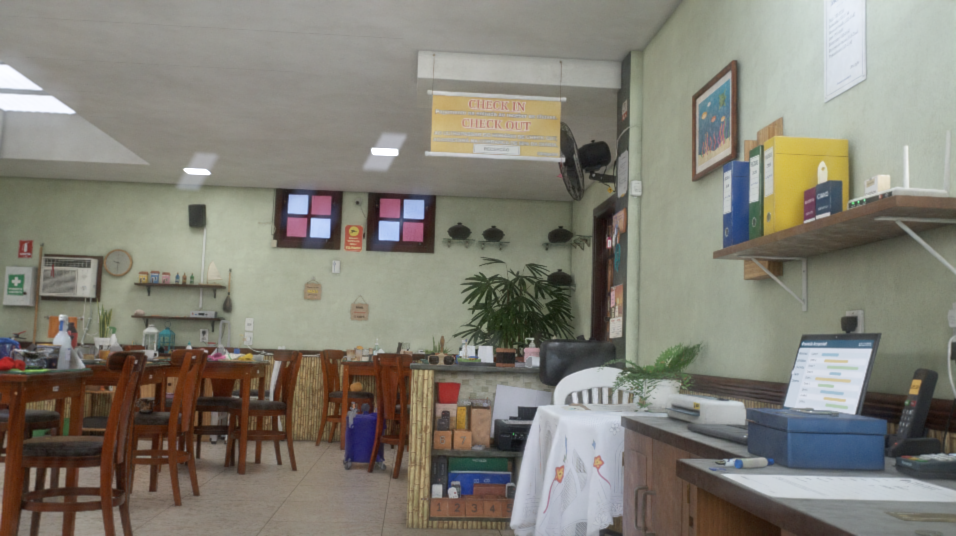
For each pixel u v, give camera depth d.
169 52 4.640
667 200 3.860
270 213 8.632
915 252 1.934
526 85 4.550
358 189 8.573
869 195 1.768
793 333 2.535
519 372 4.683
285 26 4.203
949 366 1.730
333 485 5.869
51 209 8.474
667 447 2.080
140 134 6.538
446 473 5.013
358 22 4.121
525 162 7.092
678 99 3.753
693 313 3.444
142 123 6.199
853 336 1.916
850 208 1.831
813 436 1.441
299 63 4.754
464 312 8.694
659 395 3.256
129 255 8.463
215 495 5.352
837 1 2.336
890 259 2.034
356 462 7.044
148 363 5.424
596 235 7.664
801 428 1.441
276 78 5.039
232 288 8.541
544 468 3.164
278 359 6.819
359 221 8.692
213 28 4.259
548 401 5.088
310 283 8.603
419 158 7.067
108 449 3.652
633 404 3.524
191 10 4.036
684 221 3.604
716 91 3.218
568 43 4.313
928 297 1.879
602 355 4.330
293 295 8.580
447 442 4.675
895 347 1.999
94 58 4.780
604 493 2.712
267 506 5.049
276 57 4.666
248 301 8.542
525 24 4.079
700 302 3.365
